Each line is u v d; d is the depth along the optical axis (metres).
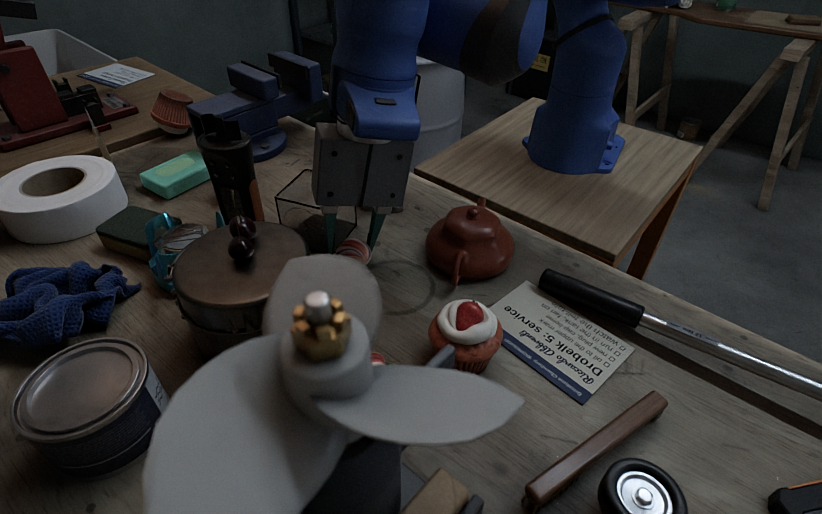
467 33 0.462
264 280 0.457
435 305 0.574
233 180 0.623
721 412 0.467
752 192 2.455
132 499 0.399
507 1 0.438
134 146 0.873
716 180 2.543
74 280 0.555
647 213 0.793
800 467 0.427
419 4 0.433
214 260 0.478
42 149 0.860
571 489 0.409
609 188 0.852
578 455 0.403
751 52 2.683
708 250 2.091
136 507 0.395
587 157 0.871
